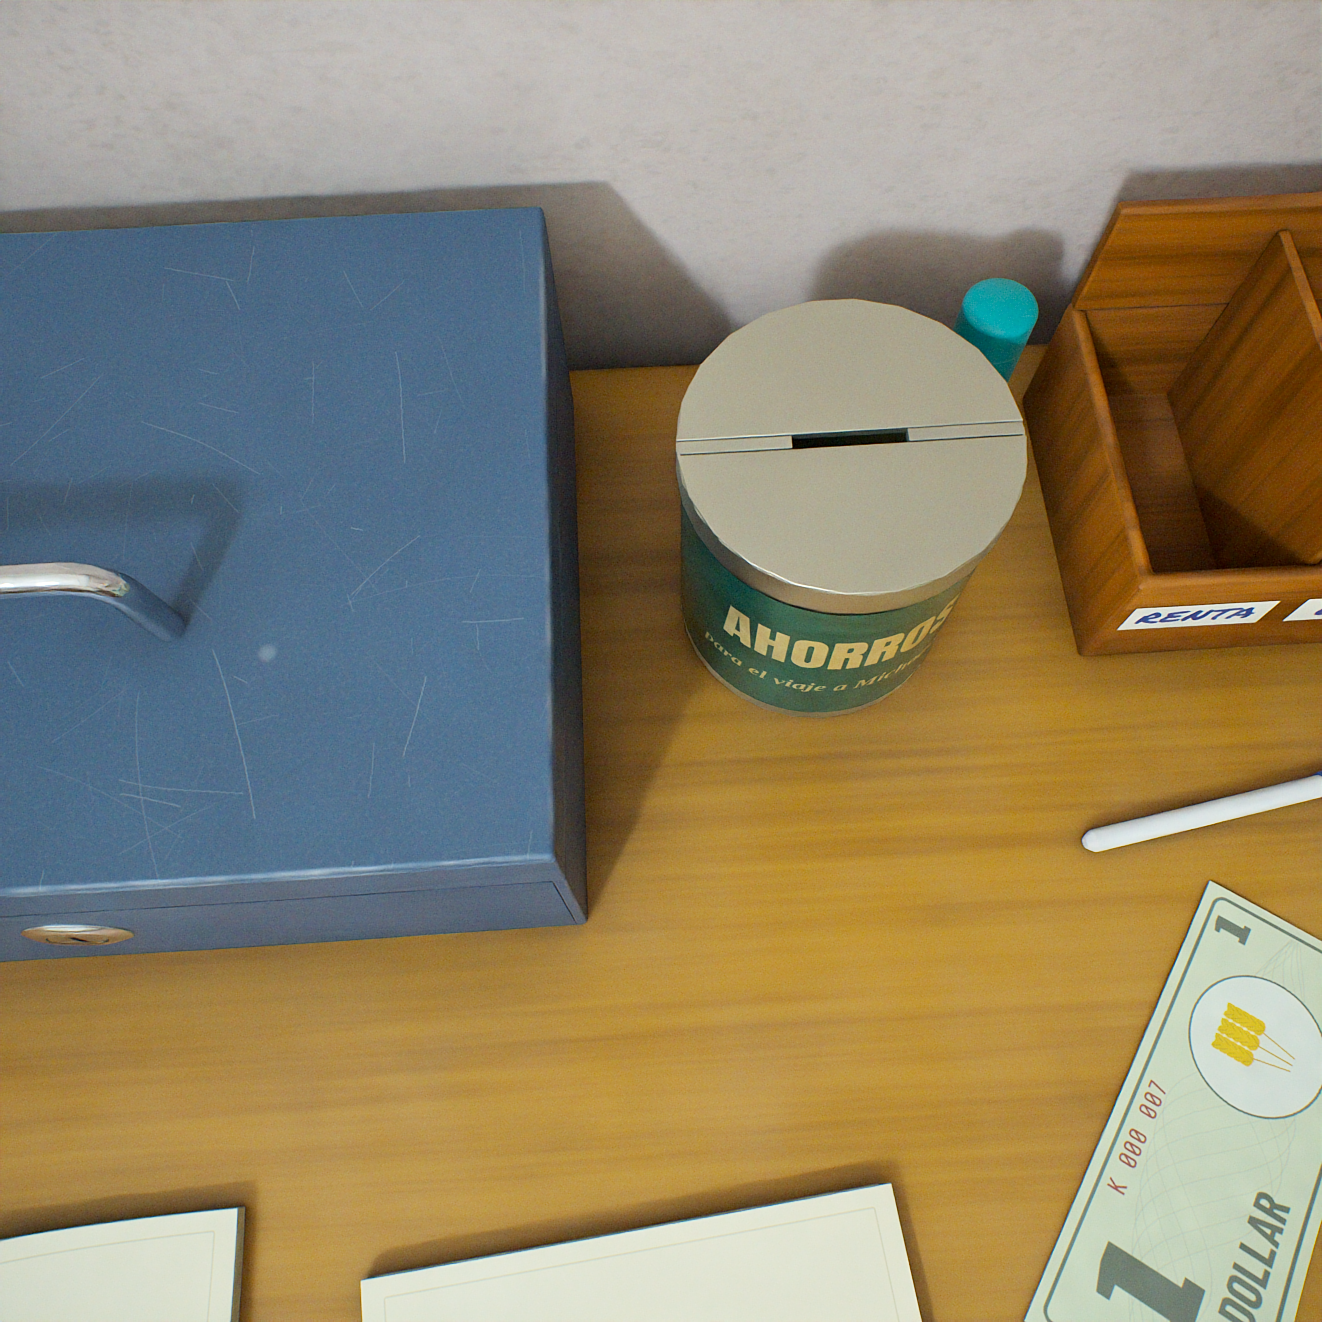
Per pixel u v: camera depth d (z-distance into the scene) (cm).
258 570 30.6
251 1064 35.7
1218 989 36.5
